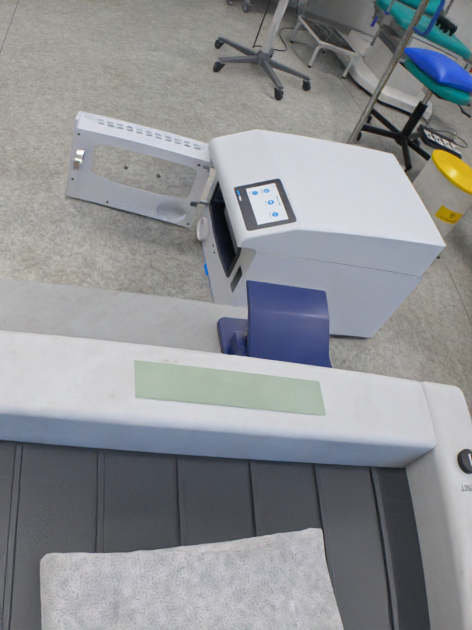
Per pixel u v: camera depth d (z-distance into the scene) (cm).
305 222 115.3
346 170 127.7
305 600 25.3
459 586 24.0
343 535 27.8
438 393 29.4
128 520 26.9
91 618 23.2
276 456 29.0
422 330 165.1
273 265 126.4
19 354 26.6
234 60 229.1
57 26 239.0
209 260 158.0
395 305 139.9
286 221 116.6
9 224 160.1
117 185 159.9
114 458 28.4
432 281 179.9
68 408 25.6
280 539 26.3
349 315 144.8
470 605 23.0
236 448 28.2
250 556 25.3
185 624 23.6
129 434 27.0
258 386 27.6
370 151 134.2
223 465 29.0
